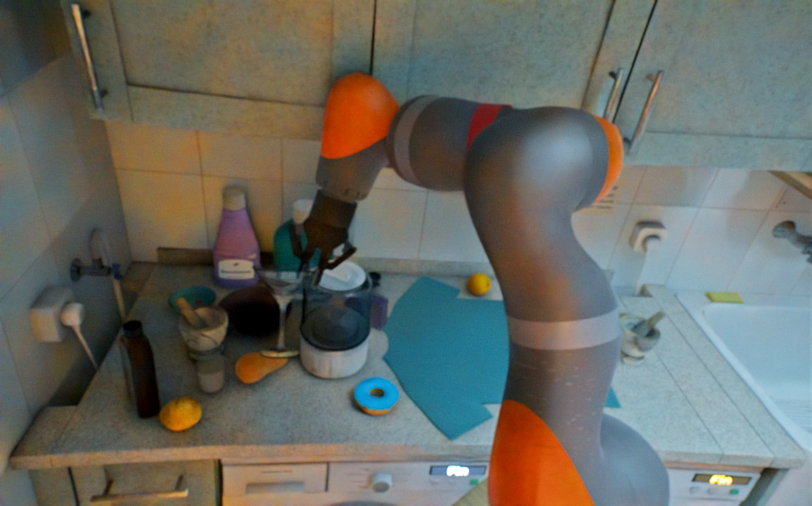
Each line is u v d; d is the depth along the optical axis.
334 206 0.994
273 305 1.537
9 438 1.132
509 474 0.701
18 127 1.091
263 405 1.278
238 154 1.516
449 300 1.671
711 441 1.364
